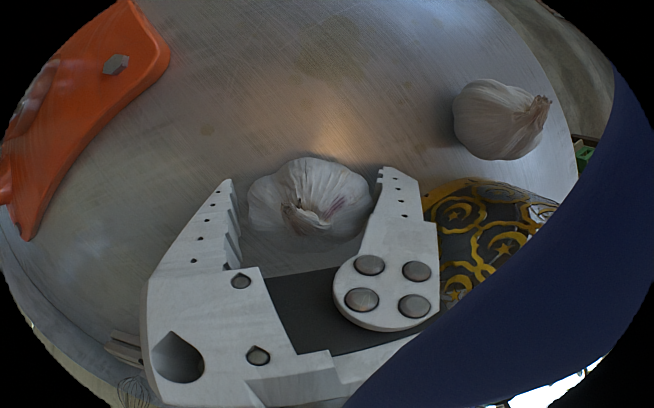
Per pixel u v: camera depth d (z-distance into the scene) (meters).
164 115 0.100
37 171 0.082
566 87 0.887
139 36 0.064
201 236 0.069
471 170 0.129
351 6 0.082
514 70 0.102
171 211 0.123
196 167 0.114
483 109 0.082
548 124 0.119
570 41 0.657
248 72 0.097
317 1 0.080
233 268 0.067
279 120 0.109
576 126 1.011
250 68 0.096
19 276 0.111
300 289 0.053
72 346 0.133
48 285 0.143
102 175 0.108
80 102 0.073
